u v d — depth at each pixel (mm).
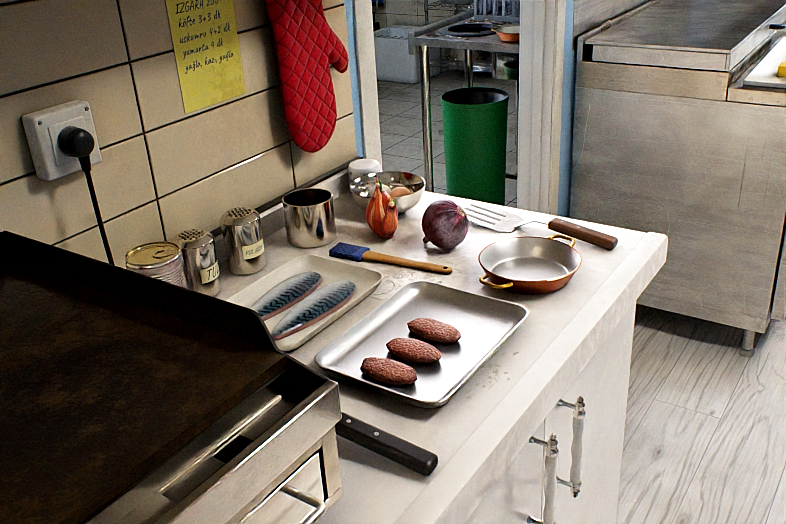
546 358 990
